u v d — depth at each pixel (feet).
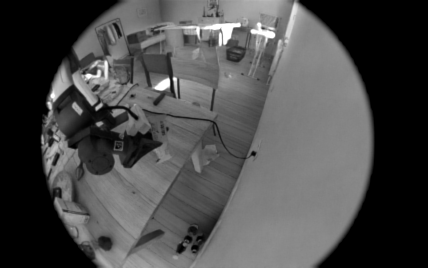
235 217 1.752
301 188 0.618
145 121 0.778
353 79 0.315
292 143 1.054
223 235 1.747
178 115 1.759
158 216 3.034
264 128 3.136
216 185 3.576
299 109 1.142
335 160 0.408
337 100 0.484
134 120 0.795
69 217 0.612
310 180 0.563
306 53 1.212
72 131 0.462
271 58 9.412
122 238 0.876
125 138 0.856
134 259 2.197
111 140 0.734
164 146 1.202
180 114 1.769
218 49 9.797
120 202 1.092
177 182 3.606
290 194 0.711
